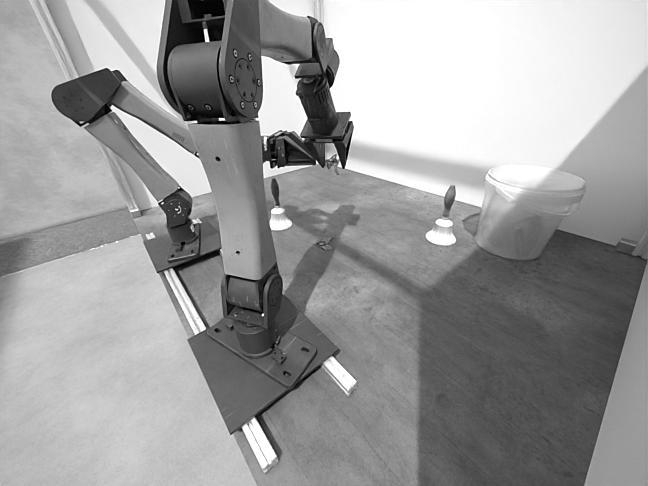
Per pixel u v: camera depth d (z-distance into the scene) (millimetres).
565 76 646
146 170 592
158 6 818
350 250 718
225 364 412
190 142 597
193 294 592
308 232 812
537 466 312
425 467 315
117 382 1245
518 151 775
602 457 293
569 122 670
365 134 1190
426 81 903
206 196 1109
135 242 2368
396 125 1053
